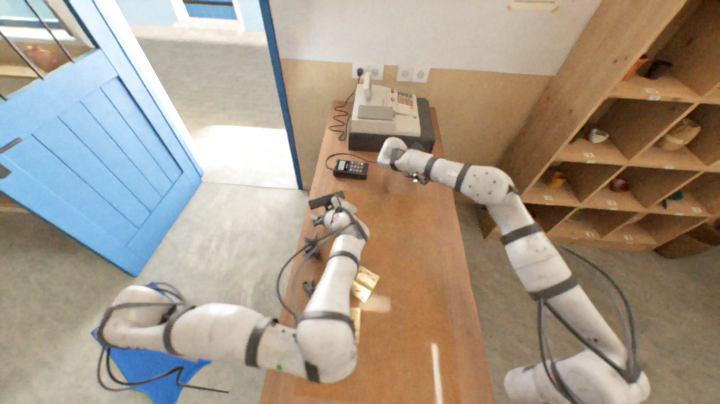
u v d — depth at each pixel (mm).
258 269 1851
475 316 827
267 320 473
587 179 1608
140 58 1723
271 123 2934
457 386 710
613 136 1461
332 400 687
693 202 1674
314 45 1386
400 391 700
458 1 1189
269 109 3106
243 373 1466
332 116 1492
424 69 1423
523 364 1523
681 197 1672
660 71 1132
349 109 1541
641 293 1804
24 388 1402
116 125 1527
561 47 1294
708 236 1850
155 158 1826
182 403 1377
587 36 1208
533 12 1196
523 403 653
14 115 1089
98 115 1423
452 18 1241
